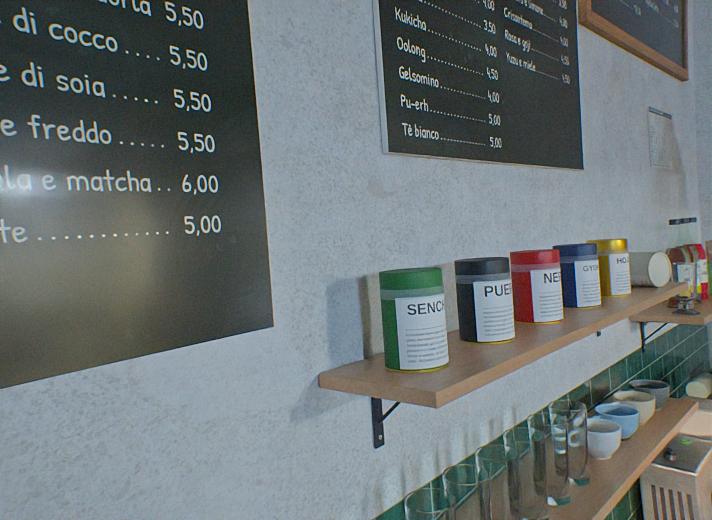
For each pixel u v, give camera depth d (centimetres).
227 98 69.5
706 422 183.1
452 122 107.5
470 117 112.5
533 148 133.2
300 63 80.8
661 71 220.5
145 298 60.8
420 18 100.7
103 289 57.7
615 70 181.9
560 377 142.9
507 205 125.9
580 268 122.3
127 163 60.0
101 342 57.4
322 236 82.6
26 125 53.3
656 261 150.3
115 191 58.9
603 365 165.1
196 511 66.3
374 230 91.5
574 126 152.1
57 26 55.7
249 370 72.2
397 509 93.2
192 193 65.4
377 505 89.6
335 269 84.4
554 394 139.8
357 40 90.1
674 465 157.8
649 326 198.9
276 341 75.6
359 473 86.8
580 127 155.2
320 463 80.9
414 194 100.1
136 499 61.2
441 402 68.3
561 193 148.0
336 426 83.5
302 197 80.0
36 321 53.2
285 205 77.6
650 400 141.2
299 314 78.8
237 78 70.8
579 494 109.5
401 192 97.3
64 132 55.6
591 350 158.9
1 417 52.5
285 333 76.8
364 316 88.9
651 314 180.6
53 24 55.5
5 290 51.6
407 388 70.4
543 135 137.5
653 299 134.1
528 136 131.5
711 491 162.0
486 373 76.5
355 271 87.7
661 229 214.6
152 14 62.8
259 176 72.6
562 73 147.1
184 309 64.1
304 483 78.5
